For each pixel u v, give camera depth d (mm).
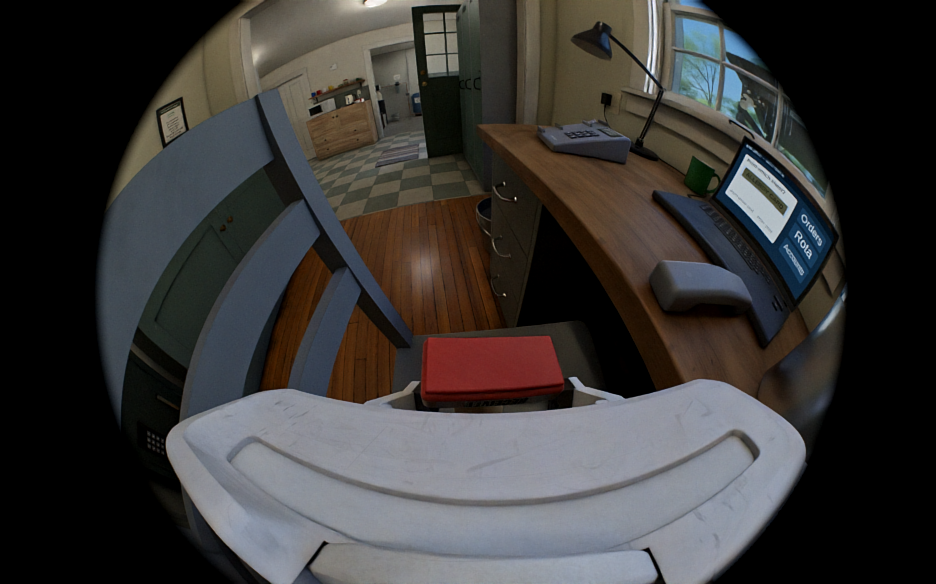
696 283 145
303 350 202
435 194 1811
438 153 2433
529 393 88
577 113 936
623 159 413
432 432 58
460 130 2260
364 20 1290
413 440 54
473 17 722
